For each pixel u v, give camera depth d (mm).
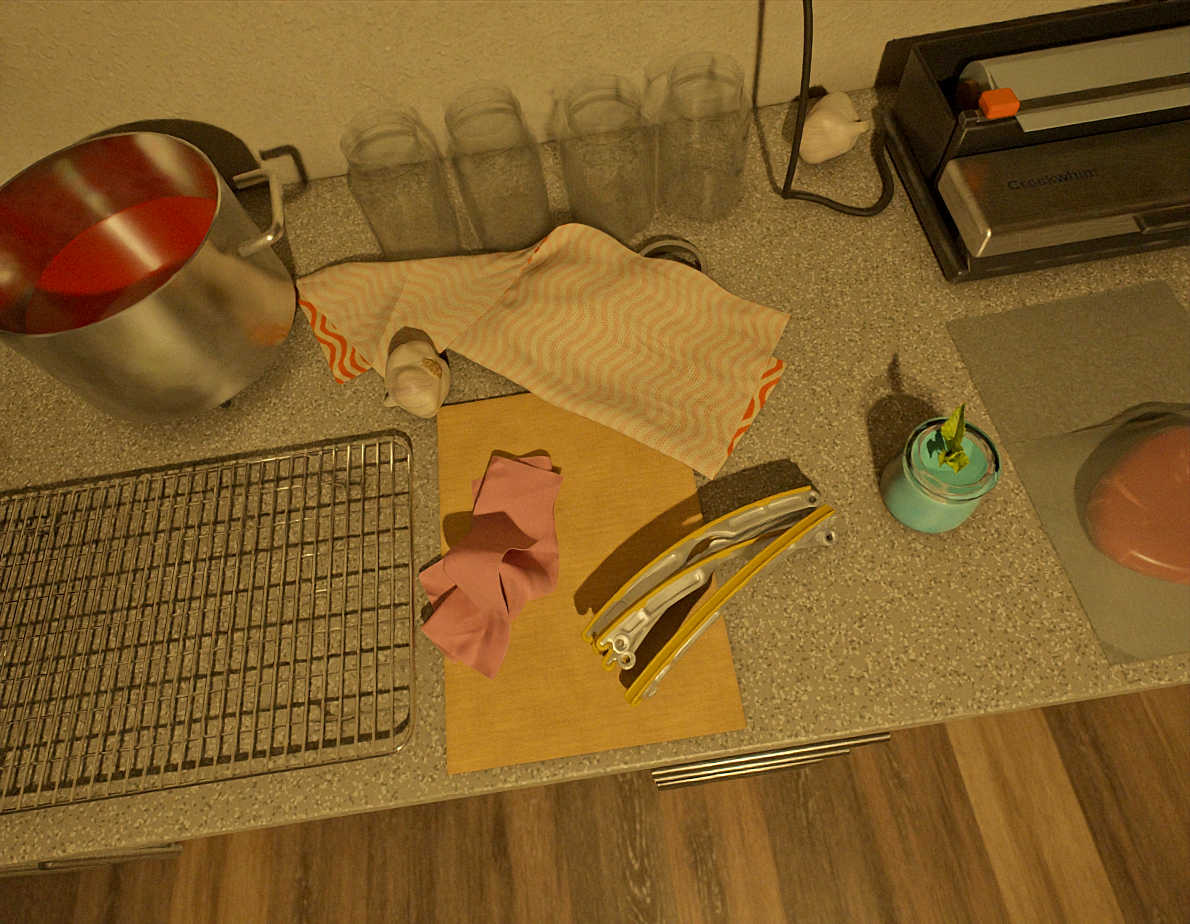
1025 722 1295
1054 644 491
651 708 489
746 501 557
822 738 479
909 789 1262
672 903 1214
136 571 572
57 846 485
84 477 617
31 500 590
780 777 1288
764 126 743
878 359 605
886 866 1213
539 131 751
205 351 563
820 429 580
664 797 1289
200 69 647
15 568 582
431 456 598
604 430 591
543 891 1238
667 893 1222
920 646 498
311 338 665
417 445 604
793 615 514
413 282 654
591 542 547
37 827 491
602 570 537
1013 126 596
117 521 594
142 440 629
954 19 703
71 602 565
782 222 682
